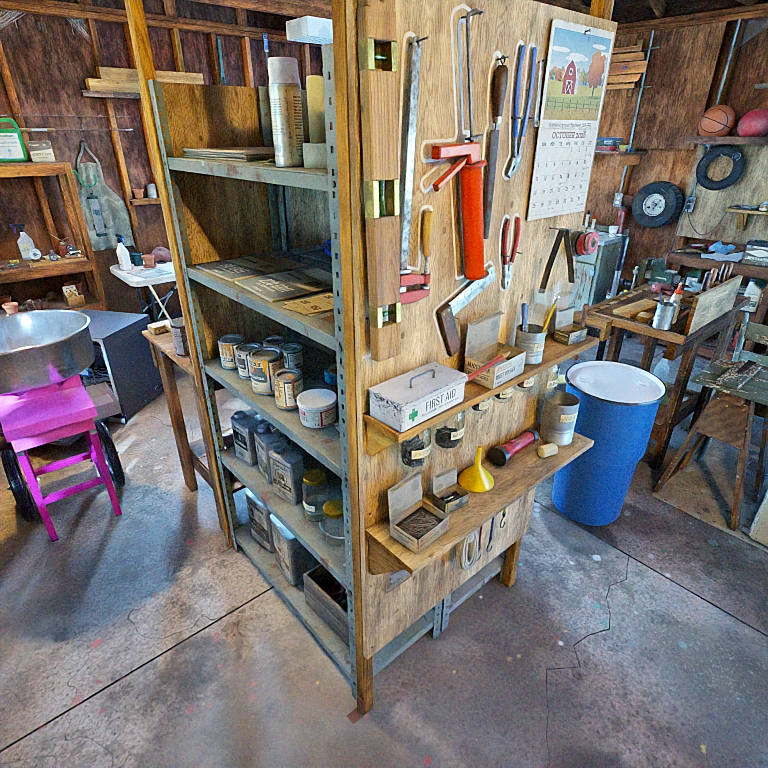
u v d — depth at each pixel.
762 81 3.685
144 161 4.167
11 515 2.435
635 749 1.514
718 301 2.349
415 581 1.478
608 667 1.745
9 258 3.801
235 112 1.654
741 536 2.305
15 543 2.270
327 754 1.502
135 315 3.317
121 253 3.669
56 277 4.043
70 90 3.694
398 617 1.486
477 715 1.602
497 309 1.271
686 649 1.805
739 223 3.901
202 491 2.596
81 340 2.040
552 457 1.494
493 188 1.073
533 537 2.302
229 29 4.163
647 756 1.497
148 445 2.976
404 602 1.479
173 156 1.534
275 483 1.749
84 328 2.046
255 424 1.867
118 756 1.498
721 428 2.238
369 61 0.766
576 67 1.129
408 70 0.853
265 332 2.020
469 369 1.201
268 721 1.586
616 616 1.928
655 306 2.540
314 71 4.849
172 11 3.904
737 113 3.849
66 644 1.824
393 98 0.815
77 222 3.612
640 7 4.099
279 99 1.039
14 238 3.779
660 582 2.072
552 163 1.193
